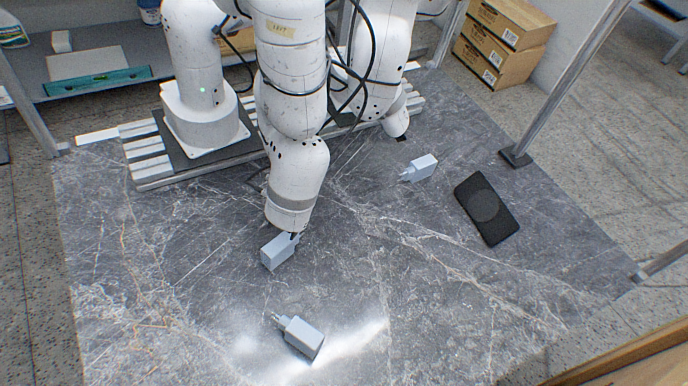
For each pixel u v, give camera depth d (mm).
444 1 716
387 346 649
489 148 976
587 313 737
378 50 564
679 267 1759
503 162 952
